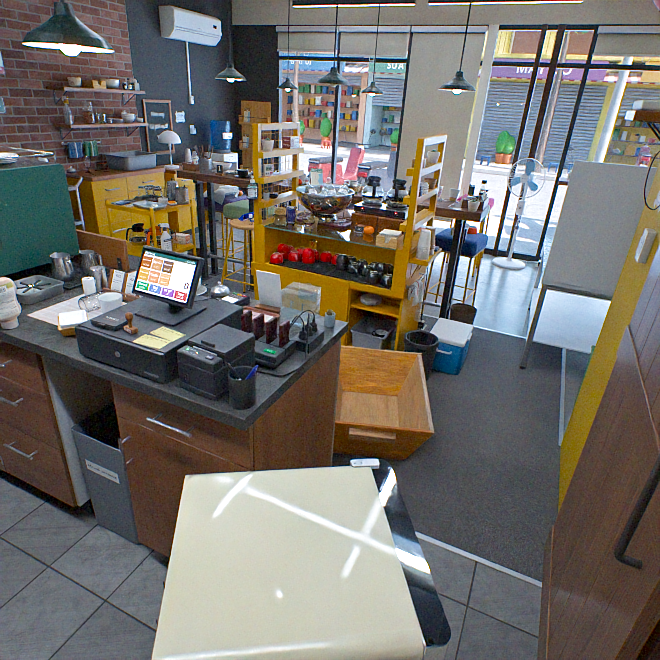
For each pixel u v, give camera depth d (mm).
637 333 1449
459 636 1706
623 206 2826
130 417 1559
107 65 4928
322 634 843
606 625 1059
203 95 6290
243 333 1442
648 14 4639
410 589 932
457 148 5815
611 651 990
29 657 1565
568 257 3055
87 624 1671
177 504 1638
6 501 2137
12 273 2160
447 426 2814
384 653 835
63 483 1950
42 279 2029
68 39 1365
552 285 3176
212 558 968
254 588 914
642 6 4636
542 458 2602
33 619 1676
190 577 927
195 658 797
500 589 1881
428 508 2235
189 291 1513
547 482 2436
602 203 2863
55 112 4546
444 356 3328
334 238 3652
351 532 1045
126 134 5337
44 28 1372
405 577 955
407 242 2847
